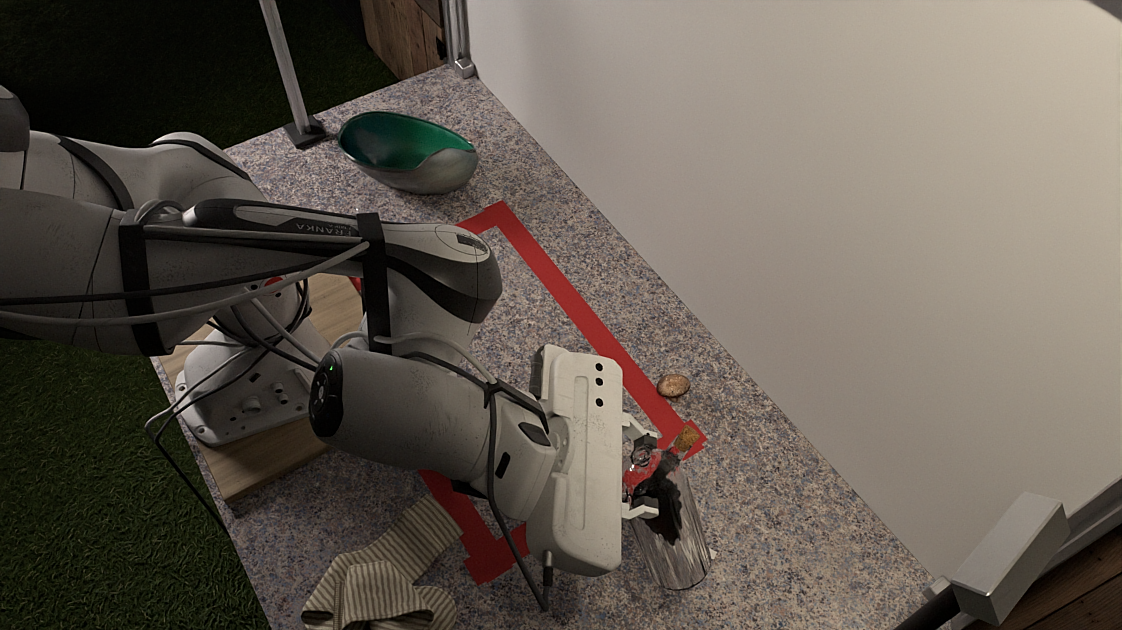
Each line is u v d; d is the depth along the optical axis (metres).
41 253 0.597
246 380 1.139
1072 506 0.851
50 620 1.841
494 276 0.726
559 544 0.695
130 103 2.805
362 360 0.665
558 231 1.445
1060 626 1.507
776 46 0.921
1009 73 0.701
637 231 1.388
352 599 1.050
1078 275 0.730
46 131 2.723
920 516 1.075
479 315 0.726
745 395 1.266
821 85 0.889
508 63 1.525
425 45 2.455
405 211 1.463
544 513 0.717
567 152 1.480
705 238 1.219
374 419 0.650
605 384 0.799
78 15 3.063
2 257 0.589
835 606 1.086
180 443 2.082
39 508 1.988
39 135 0.789
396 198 1.480
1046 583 1.488
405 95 1.638
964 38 0.722
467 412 0.686
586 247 1.426
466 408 0.687
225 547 1.938
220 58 2.954
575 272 1.394
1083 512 0.803
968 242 0.816
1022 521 0.540
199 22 3.054
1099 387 0.762
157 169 0.884
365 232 0.677
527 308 1.349
